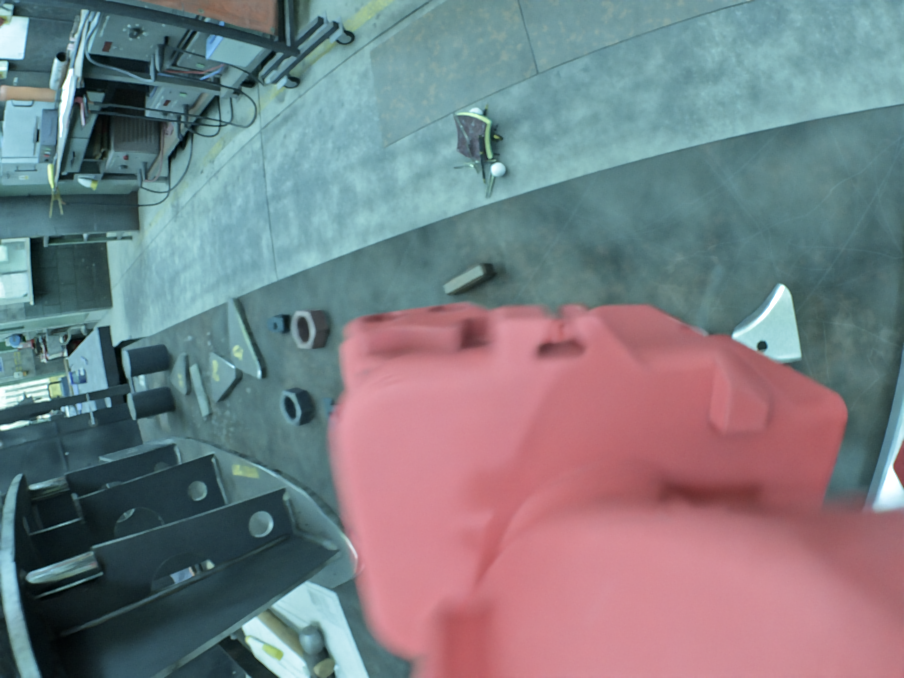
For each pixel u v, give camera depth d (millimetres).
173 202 2725
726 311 174
